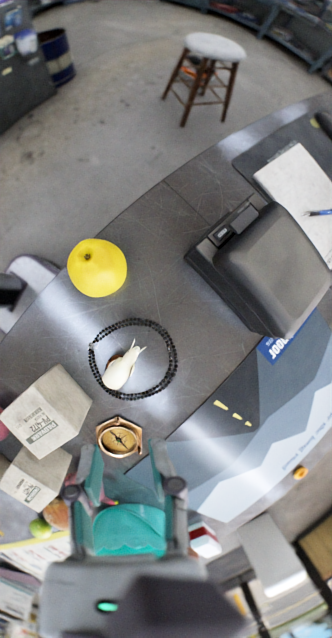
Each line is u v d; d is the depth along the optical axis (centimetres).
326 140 33.4
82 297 34.2
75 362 35.2
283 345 37.6
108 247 26.7
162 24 95.9
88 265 25.8
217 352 36.9
